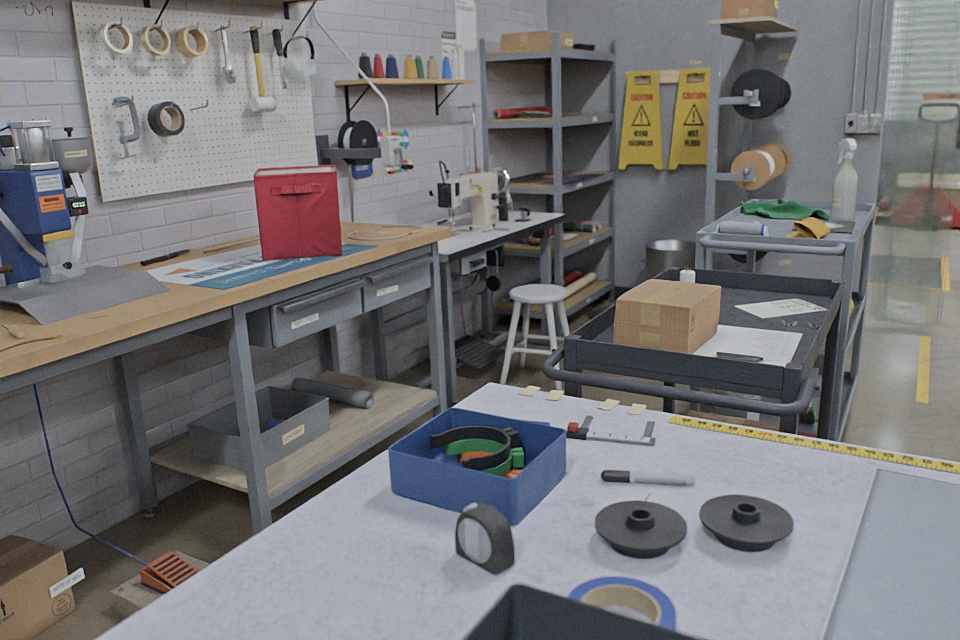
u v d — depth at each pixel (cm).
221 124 284.3
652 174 500.6
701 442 118.3
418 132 397.5
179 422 285.2
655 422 126.2
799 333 180.8
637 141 493.4
